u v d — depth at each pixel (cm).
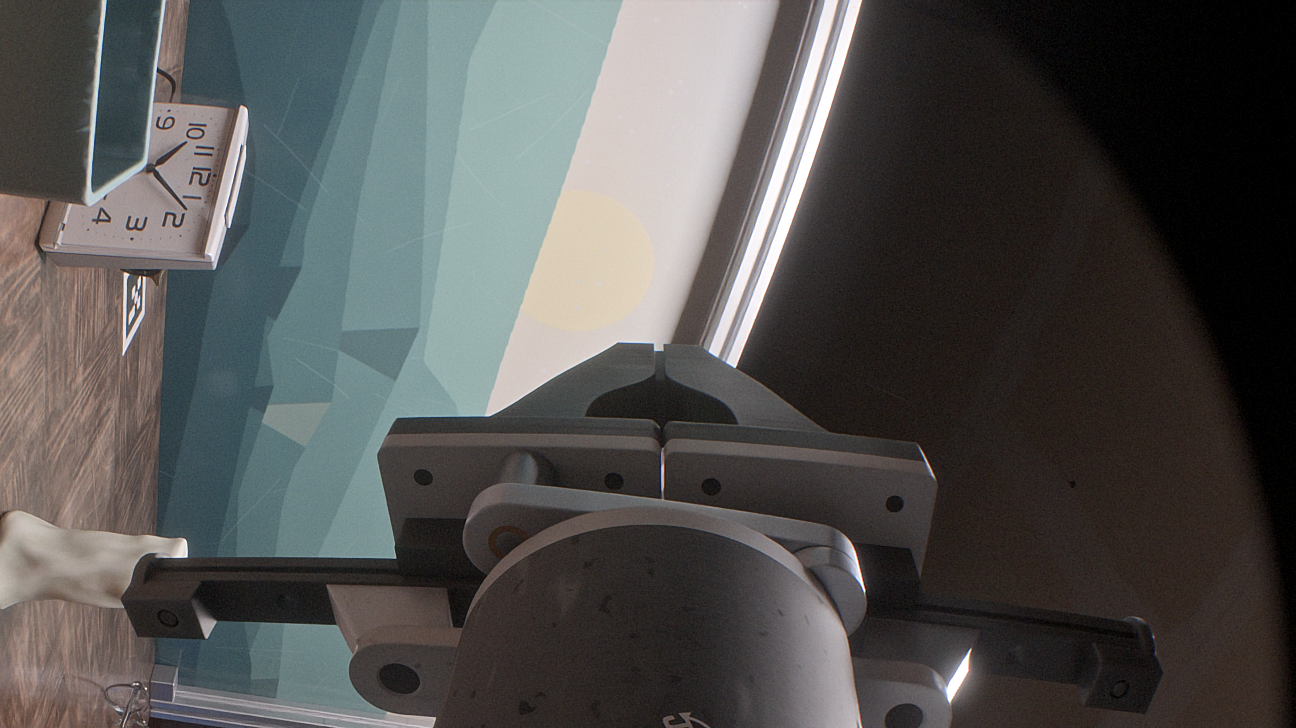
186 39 65.5
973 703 223.0
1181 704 132.6
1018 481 200.9
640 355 16.6
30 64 21.8
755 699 7.7
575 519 10.3
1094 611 167.9
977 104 183.2
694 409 15.2
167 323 91.0
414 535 13.5
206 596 15.2
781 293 356.1
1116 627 9.2
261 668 132.2
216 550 115.8
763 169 66.6
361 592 13.8
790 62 57.3
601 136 69.1
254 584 14.7
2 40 21.2
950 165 209.7
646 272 79.8
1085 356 162.0
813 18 51.3
